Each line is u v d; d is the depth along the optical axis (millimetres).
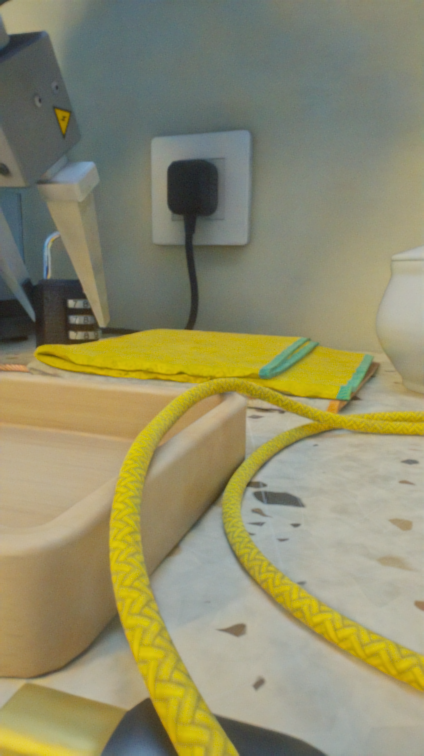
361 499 155
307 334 445
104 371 279
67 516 92
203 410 180
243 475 159
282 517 143
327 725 79
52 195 311
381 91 398
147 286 493
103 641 96
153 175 464
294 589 103
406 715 81
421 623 102
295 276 441
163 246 481
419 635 98
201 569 118
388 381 315
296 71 417
